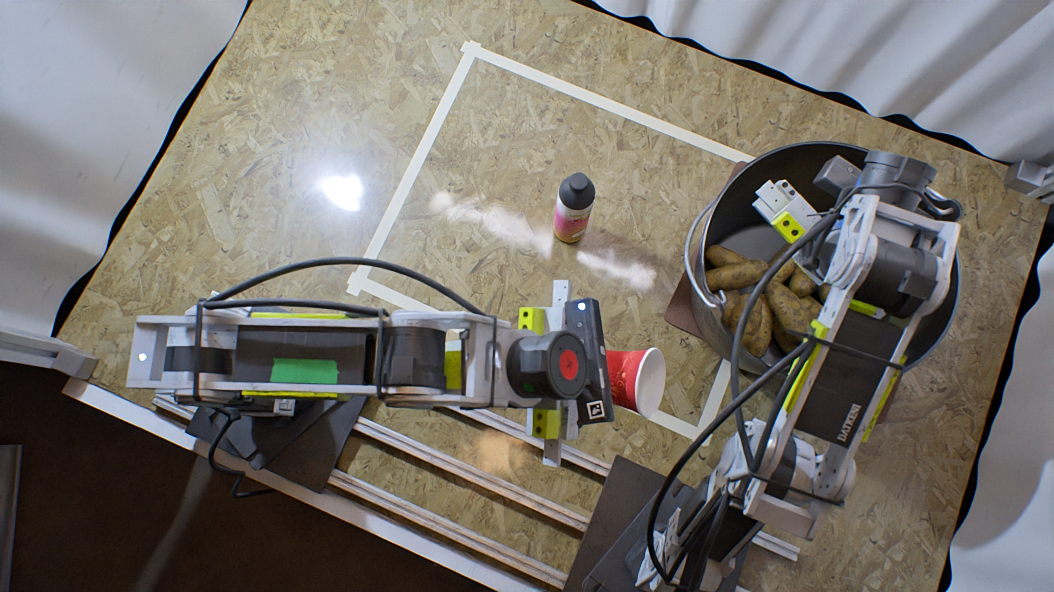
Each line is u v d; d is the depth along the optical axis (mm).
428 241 1143
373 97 1196
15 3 846
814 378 607
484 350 604
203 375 659
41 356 1041
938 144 1182
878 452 1075
